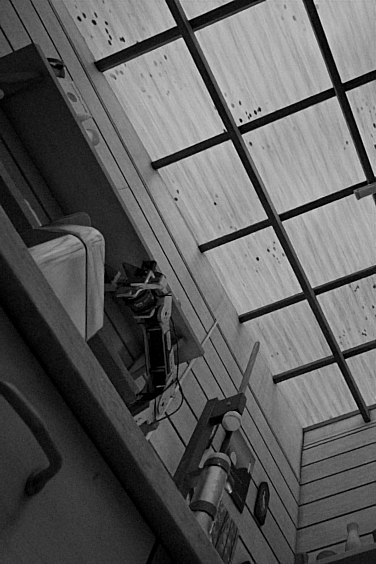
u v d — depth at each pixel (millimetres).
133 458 392
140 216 1509
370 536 1652
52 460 303
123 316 1192
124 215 1110
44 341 356
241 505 1419
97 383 383
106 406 383
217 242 1950
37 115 1037
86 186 1088
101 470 377
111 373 876
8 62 1003
